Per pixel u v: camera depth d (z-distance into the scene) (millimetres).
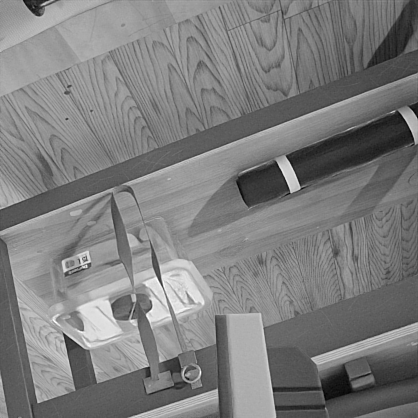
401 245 3137
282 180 1920
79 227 2045
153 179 1928
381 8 1926
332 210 2253
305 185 1937
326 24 1938
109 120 2087
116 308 2044
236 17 1854
